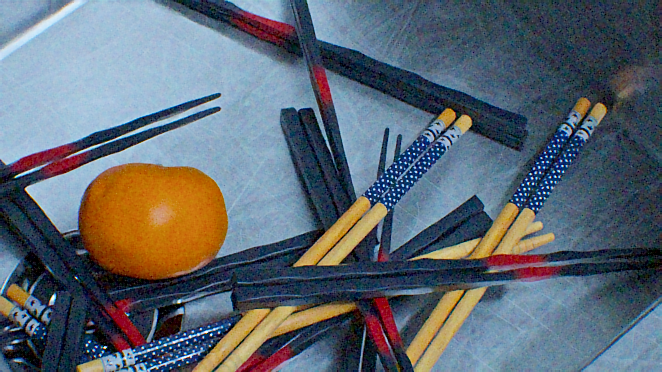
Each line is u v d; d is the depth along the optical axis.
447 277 0.889
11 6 0.982
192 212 0.882
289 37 0.988
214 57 0.995
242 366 0.882
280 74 0.990
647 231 0.947
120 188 0.881
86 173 0.959
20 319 0.891
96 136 0.926
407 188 0.928
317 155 0.946
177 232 0.878
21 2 0.986
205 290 0.917
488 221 0.939
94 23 1.005
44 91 0.983
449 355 0.912
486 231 0.945
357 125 0.975
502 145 0.971
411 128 0.975
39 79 0.987
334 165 0.943
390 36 1.003
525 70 0.994
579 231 0.946
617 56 0.953
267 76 0.990
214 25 1.005
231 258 0.925
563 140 0.959
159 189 0.878
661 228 0.948
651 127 0.961
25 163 0.925
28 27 0.999
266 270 0.862
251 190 0.956
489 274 0.897
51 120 0.975
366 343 0.891
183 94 0.983
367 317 0.873
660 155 0.965
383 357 0.856
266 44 1.000
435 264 0.891
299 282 0.864
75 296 0.888
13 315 0.892
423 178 0.960
